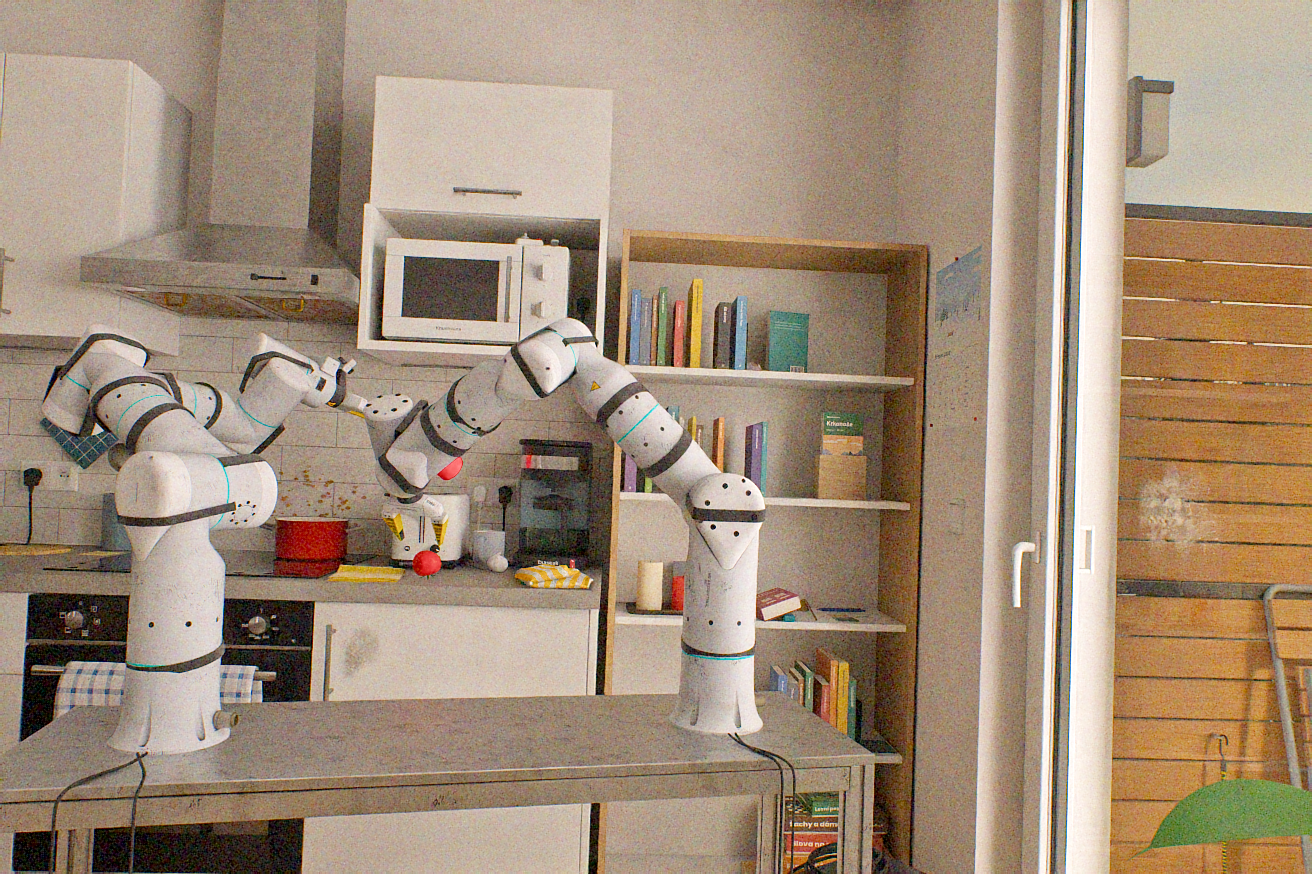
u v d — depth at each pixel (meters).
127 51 2.530
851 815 1.357
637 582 2.390
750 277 2.585
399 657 1.936
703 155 2.612
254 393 1.864
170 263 2.042
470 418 1.574
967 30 2.142
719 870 2.439
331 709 1.500
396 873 1.923
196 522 1.282
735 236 2.305
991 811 1.916
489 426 1.599
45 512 2.475
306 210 2.299
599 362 1.555
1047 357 1.845
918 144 2.466
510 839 1.938
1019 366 1.947
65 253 2.184
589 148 2.262
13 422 2.477
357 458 2.525
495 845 1.936
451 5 2.584
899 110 2.647
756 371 2.317
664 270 2.572
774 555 2.566
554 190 2.254
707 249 2.399
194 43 2.541
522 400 1.551
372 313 2.235
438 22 2.580
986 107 2.011
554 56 2.596
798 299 2.591
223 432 1.812
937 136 2.318
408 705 1.543
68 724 1.363
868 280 2.604
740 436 2.570
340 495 2.520
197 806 1.146
